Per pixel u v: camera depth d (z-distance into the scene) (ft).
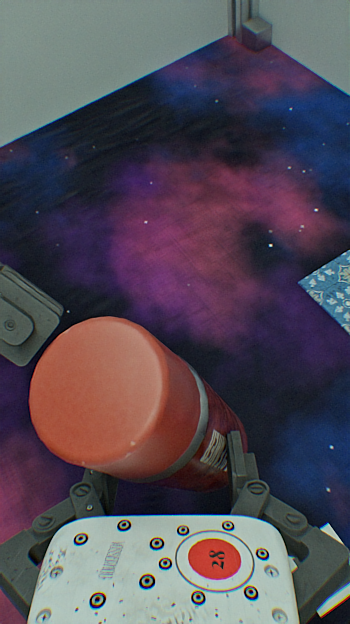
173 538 0.679
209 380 1.876
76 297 2.150
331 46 2.539
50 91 2.663
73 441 0.628
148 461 0.672
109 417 0.626
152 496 1.683
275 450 1.714
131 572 0.627
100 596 0.596
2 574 0.706
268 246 2.169
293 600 0.603
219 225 2.263
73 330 0.685
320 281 2.032
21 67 2.496
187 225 2.286
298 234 2.183
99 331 0.673
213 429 0.831
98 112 2.791
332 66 2.602
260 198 2.318
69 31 2.500
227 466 0.959
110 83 2.822
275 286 2.058
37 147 2.697
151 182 2.457
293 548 0.752
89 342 0.671
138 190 2.440
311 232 2.180
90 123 2.749
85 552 0.667
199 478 0.922
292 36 2.742
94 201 2.436
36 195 2.506
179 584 0.607
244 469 0.834
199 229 2.265
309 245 2.145
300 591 0.660
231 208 2.307
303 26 2.634
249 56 2.889
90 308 2.111
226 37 3.013
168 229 2.287
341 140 2.449
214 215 2.298
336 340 1.899
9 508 1.720
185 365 0.769
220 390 1.850
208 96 2.748
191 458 0.777
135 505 1.675
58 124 2.777
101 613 0.578
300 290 2.033
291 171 2.382
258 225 2.236
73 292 2.166
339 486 1.630
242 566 0.634
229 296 2.059
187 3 2.740
